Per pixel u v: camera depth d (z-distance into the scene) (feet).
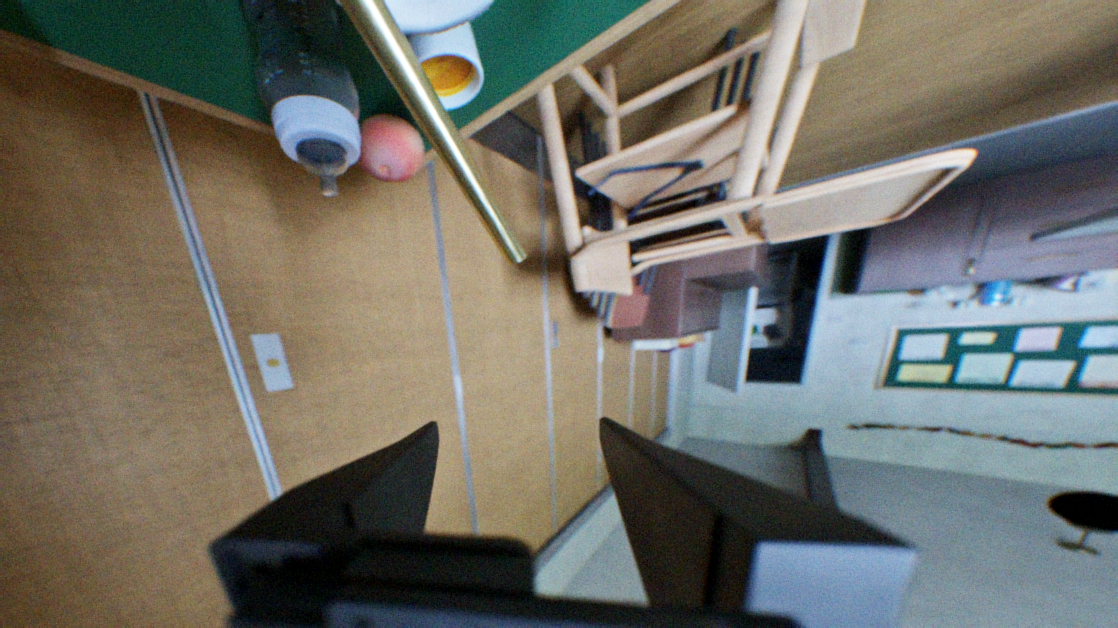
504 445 4.559
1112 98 4.519
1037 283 7.938
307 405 2.559
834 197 1.850
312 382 2.565
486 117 1.254
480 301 3.848
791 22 1.623
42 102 1.523
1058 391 8.176
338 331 2.665
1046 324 8.033
